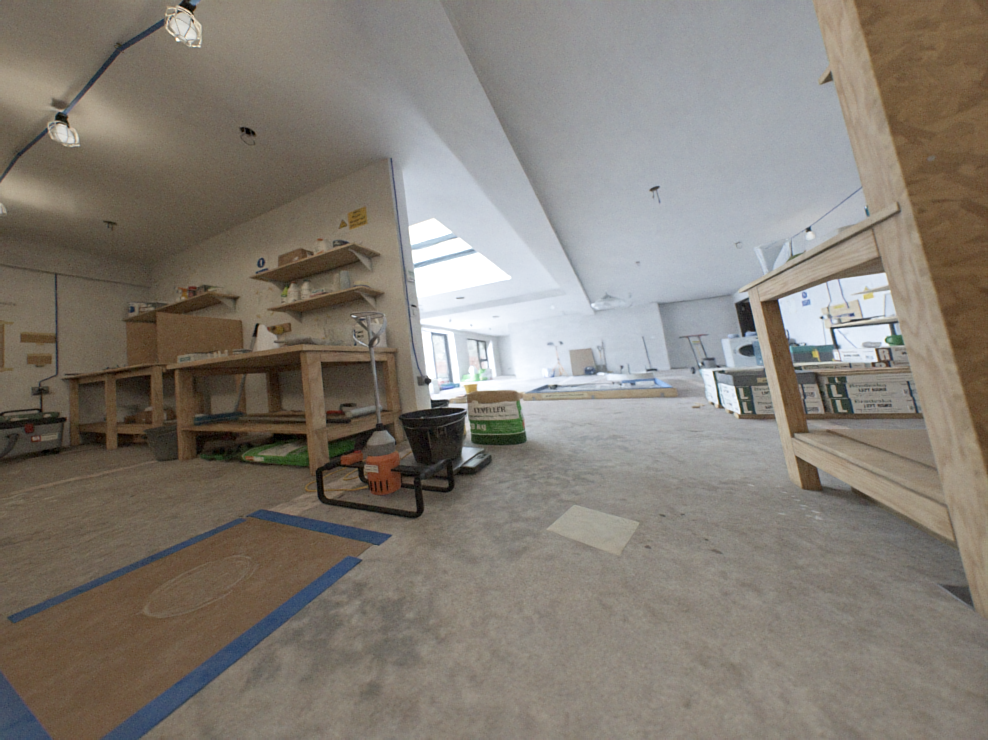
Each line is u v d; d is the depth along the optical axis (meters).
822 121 1.786
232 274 2.723
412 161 2.061
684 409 2.198
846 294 3.873
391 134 1.816
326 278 2.216
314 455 1.334
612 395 3.072
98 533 0.935
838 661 0.394
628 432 1.662
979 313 0.397
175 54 1.294
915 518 0.518
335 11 1.187
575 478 1.073
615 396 3.060
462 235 3.262
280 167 2.020
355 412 1.660
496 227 3.137
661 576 0.569
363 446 1.826
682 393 3.052
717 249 3.932
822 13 0.523
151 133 1.677
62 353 2.798
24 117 1.525
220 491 1.229
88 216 2.395
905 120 0.429
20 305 2.638
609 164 2.029
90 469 1.787
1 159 1.774
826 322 4.293
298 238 2.358
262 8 1.159
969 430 0.402
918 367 0.466
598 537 0.707
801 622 0.453
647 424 1.817
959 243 0.406
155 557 0.768
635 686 0.383
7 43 1.207
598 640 0.450
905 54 0.431
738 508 0.788
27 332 2.647
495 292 5.884
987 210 0.397
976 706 0.336
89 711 0.403
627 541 0.683
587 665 0.414
